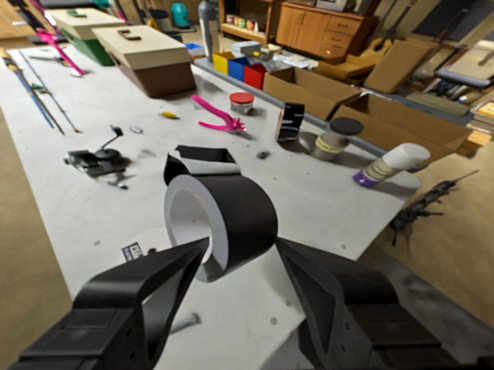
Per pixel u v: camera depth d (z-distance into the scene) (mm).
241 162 442
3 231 943
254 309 255
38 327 712
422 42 619
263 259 299
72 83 657
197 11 3964
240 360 221
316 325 72
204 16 688
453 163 1486
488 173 1430
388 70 680
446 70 1746
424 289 388
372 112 594
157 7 3528
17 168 1214
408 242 1022
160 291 84
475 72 1625
